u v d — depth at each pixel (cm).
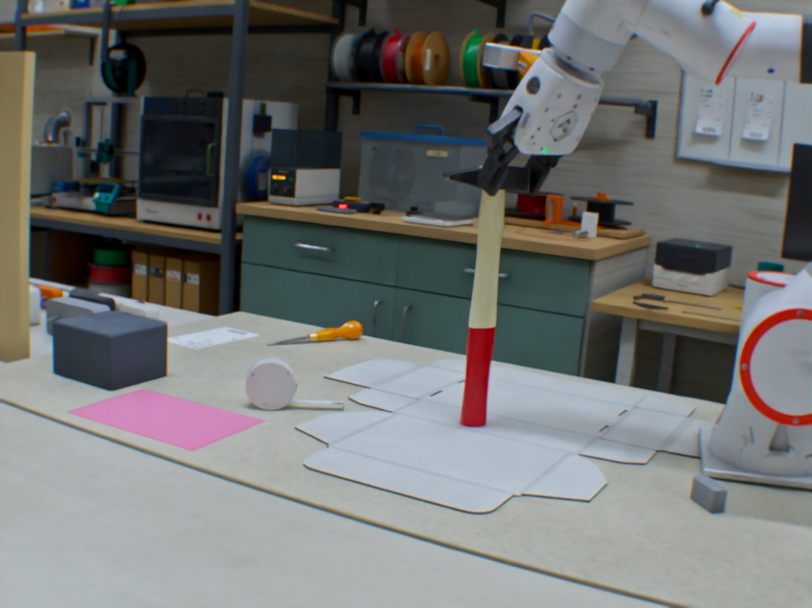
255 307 302.6
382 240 276.1
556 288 251.9
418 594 71.9
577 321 250.2
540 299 254.6
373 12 333.0
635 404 128.6
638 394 133.7
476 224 271.6
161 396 117.7
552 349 254.8
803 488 99.0
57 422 106.0
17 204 127.2
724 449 103.8
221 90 370.5
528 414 120.8
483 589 73.4
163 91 386.7
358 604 69.6
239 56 290.0
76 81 412.4
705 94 279.4
